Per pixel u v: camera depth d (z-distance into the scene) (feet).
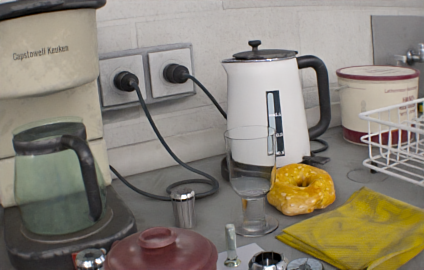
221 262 1.651
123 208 1.956
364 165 2.368
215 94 3.054
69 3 1.436
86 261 1.400
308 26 3.299
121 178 2.442
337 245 1.646
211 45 2.969
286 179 2.119
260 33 3.122
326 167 2.603
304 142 2.448
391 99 2.733
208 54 2.973
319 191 1.987
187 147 2.937
